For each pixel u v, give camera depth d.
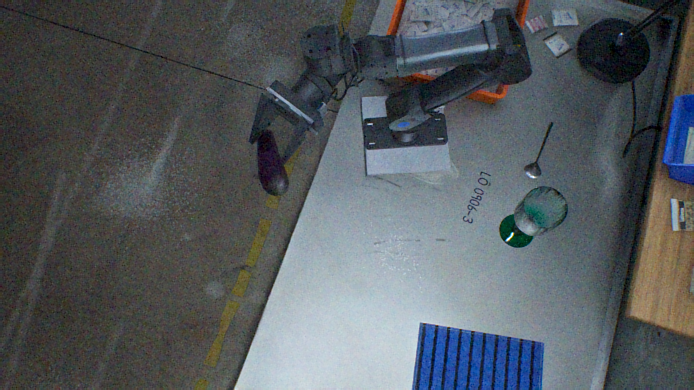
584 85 1.400
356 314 1.247
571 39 1.436
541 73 1.410
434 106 1.172
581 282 1.266
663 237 0.804
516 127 1.370
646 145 1.326
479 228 1.301
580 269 1.274
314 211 1.313
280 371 1.215
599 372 1.184
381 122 1.351
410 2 1.452
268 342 1.231
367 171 1.327
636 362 1.084
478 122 1.374
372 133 1.343
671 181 0.827
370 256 1.283
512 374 1.208
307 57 0.944
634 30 1.342
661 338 1.023
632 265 1.235
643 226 0.820
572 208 1.313
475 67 1.069
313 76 1.004
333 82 1.020
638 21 1.450
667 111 0.868
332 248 1.289
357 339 1.233
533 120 1.375
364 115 1.367
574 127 1.369
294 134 0.998
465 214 1.310
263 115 1.020
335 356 1.223
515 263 1.278
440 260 1.280
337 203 1.318
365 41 1.004
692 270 0.791
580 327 1.239
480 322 1.242
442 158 1.336
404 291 1.261
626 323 1.176
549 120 1.375
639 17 1.442
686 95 0.821
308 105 0.991
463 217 1.307
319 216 1.309
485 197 1.321
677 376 0.937
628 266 1.254
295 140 1.001
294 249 1.288
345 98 1.392
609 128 1.369
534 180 1.332
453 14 1.439
